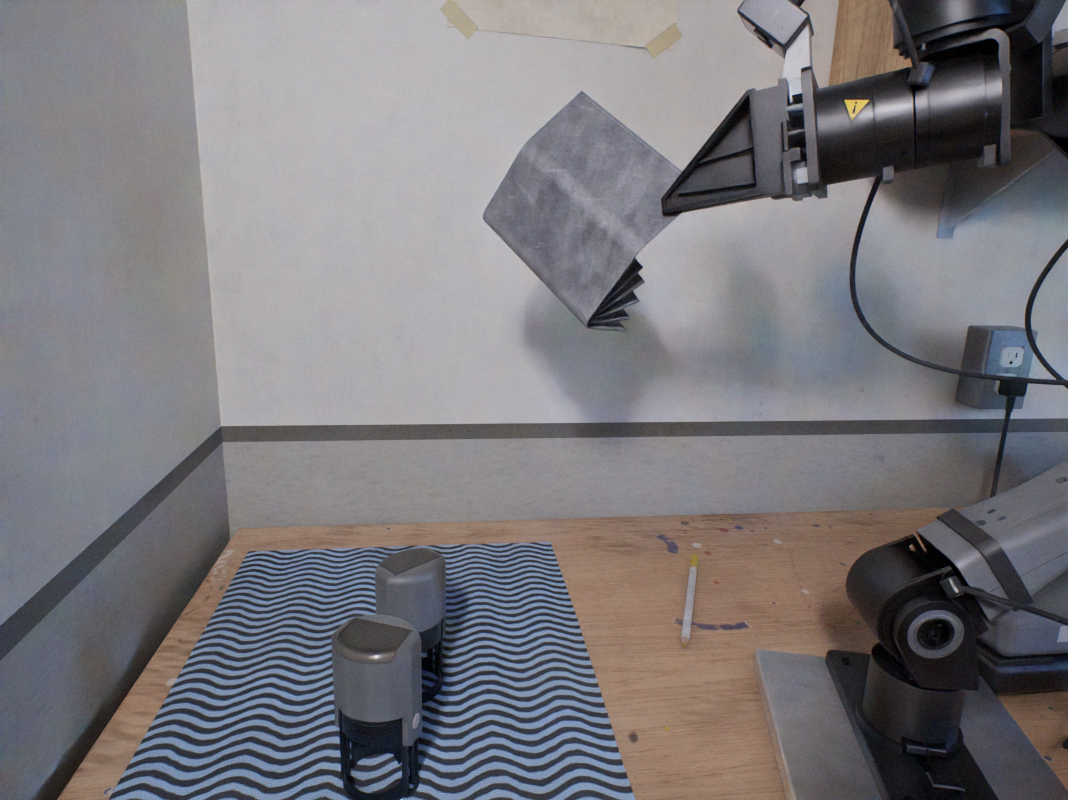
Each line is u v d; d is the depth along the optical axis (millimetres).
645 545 868
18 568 448
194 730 527
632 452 952
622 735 537
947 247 944
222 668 602
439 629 570
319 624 672
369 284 850
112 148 579
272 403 868
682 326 919
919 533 503
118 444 589
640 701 577
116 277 586
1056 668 589
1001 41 382
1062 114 410
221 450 867
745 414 962
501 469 932
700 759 515
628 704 573
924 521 969
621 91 836
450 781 486
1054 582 629
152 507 658
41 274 475
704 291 911
